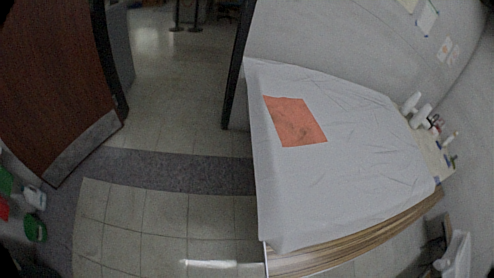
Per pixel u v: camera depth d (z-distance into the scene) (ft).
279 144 1.635
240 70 3.250
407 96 3.944
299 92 2.340
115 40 3.272
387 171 1.837
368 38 2.595
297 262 1.820
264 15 2.356
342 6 2.129
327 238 1.250
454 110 3.328
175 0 7.468
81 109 2.385
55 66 1.342
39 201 1.490
